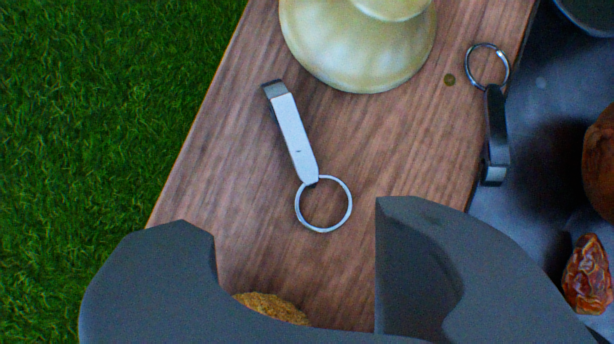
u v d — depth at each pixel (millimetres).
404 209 148
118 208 1092
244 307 97
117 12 1137
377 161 283
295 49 275
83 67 1107
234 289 259
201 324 93
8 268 1040
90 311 98
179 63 1157
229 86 269
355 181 279
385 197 164
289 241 268
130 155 1107
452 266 112
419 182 288
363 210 278
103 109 1114
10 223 1048
